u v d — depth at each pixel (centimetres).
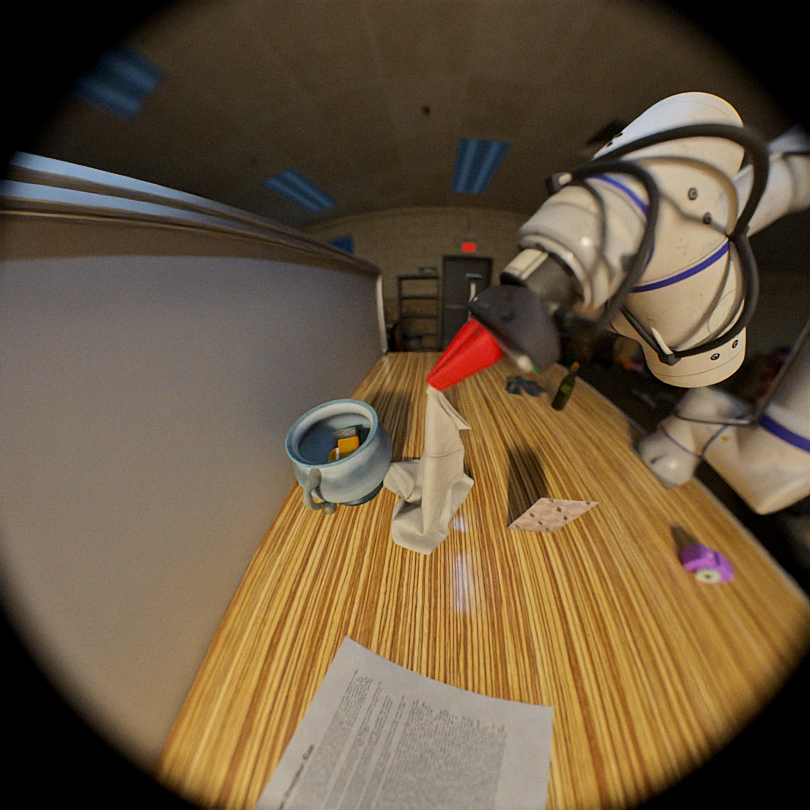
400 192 179.0
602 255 6.0
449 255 274.0
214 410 18.6
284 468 33.6
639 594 10.4
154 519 7.9
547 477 36.0
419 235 257.6
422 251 274.4
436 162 117.6
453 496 33.5
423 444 48.7
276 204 146.4
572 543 22.0
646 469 30.2
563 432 48.8
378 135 77.9
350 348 69.9
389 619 15.7
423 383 80.7
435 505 23.6
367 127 67.9
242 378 23.8
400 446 48.2
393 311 344.2
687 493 19.7
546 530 24.5
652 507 21.5
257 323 25.9
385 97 43.3
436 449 21.0
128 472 6.6
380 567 22.7
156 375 10.4
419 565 23.1
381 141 85.4
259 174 85.9
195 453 15.0
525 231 8.8
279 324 31.6
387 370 94.9
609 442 41.9
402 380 83.8
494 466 40.9
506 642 11.8
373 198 188.8
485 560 23.0
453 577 21.1
